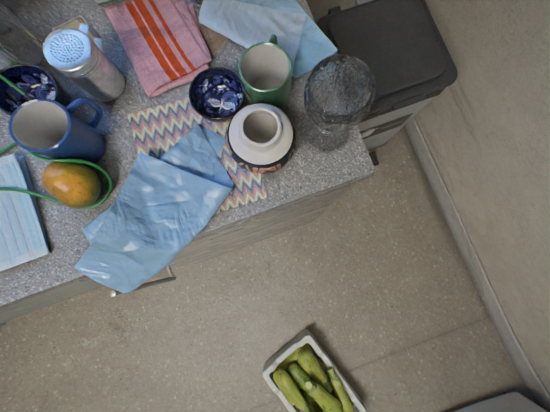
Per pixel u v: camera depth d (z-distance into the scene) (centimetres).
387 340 137.3
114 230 47.9
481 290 138.0
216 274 141.1
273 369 125.0
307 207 73.5
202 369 135.1
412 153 150.2
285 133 47.0
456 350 136.9
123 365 135.3
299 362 122.8
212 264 141.8
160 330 137.4
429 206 146.3
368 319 138.6
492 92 96.8
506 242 114.0
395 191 147.3
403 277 141.4
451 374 135.4
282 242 143.4
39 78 54.8
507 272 119.3
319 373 121.9
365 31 91.2
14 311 101.4
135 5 59.2
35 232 52.2
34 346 136.4
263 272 141.3
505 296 125.7
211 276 141.0
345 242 143.6
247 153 46.4
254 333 137.4
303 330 136.5
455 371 135.6
